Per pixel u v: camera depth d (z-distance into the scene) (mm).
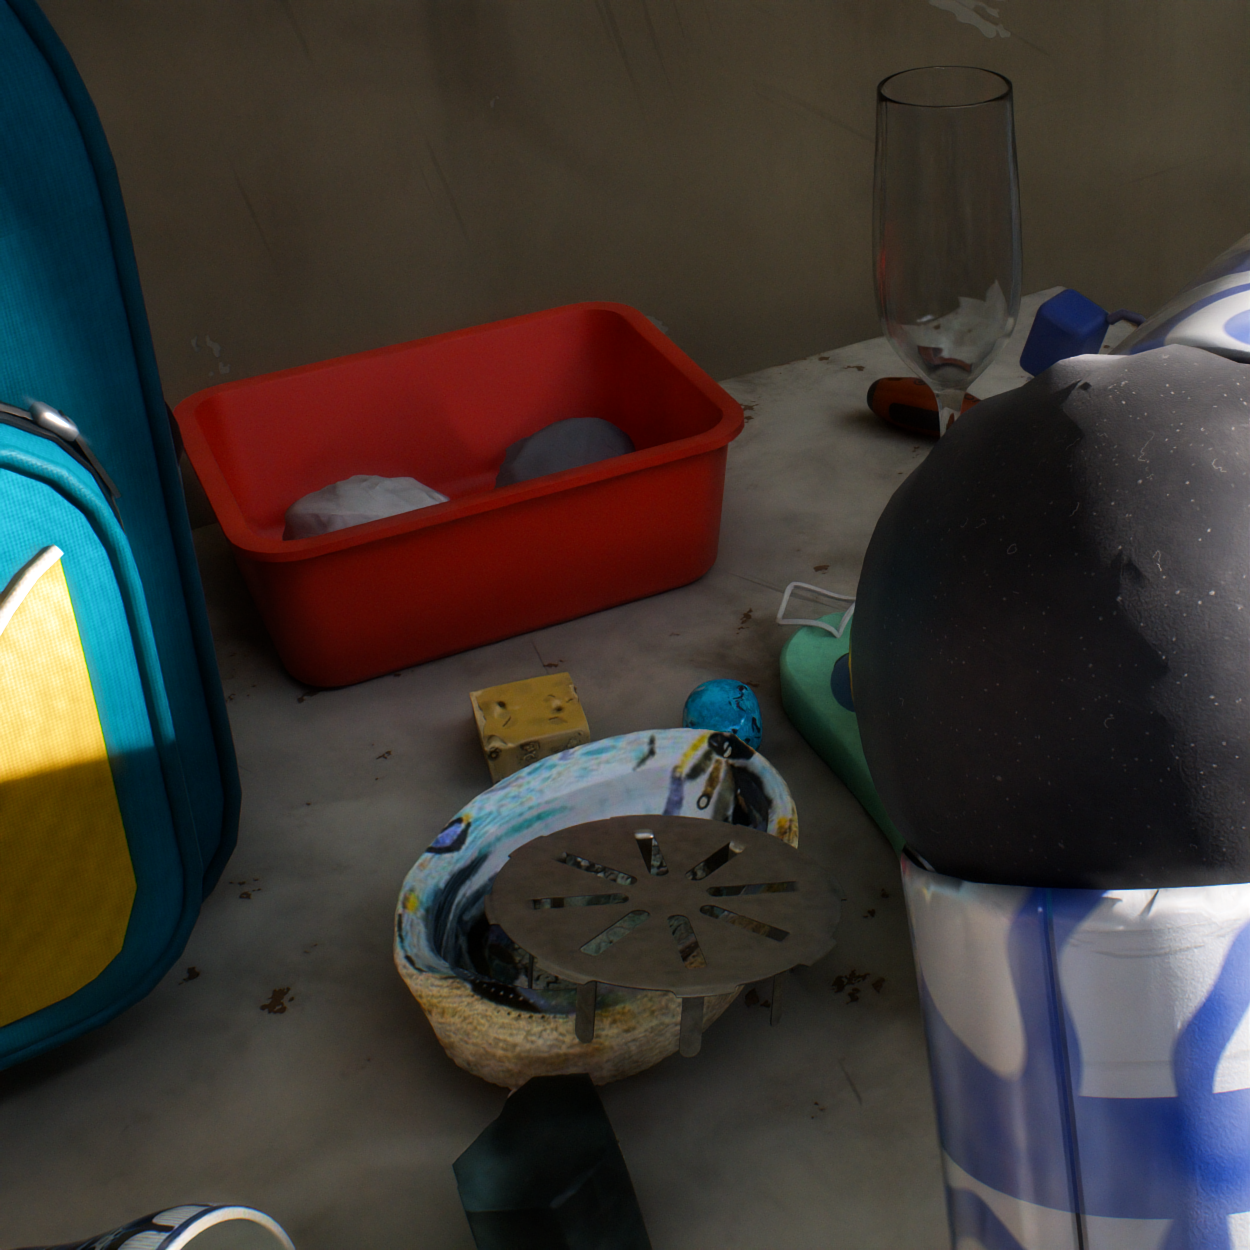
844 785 721
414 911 616
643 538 820
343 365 885
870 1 1050
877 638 292
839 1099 586
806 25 1035
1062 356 597
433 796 723
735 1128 578
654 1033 573
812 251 1087
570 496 792
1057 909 271
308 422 884
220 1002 632
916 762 284
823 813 707
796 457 949
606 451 859
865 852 687
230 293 927
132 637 557
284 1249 497
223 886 682
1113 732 264
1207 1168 264
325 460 892
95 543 541
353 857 694
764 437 969
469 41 943
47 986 572
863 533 882
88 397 572
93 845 564
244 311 933
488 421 923
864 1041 607
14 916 556
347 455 896
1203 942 264
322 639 769
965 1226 289
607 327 931
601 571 817
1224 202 1233
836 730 718
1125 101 1164
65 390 566
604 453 858
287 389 876
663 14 991
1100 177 1174
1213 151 1213
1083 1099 270
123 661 556
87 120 553
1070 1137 271
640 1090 592
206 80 887
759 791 667
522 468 848
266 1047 613
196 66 882
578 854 612
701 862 614
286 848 699
